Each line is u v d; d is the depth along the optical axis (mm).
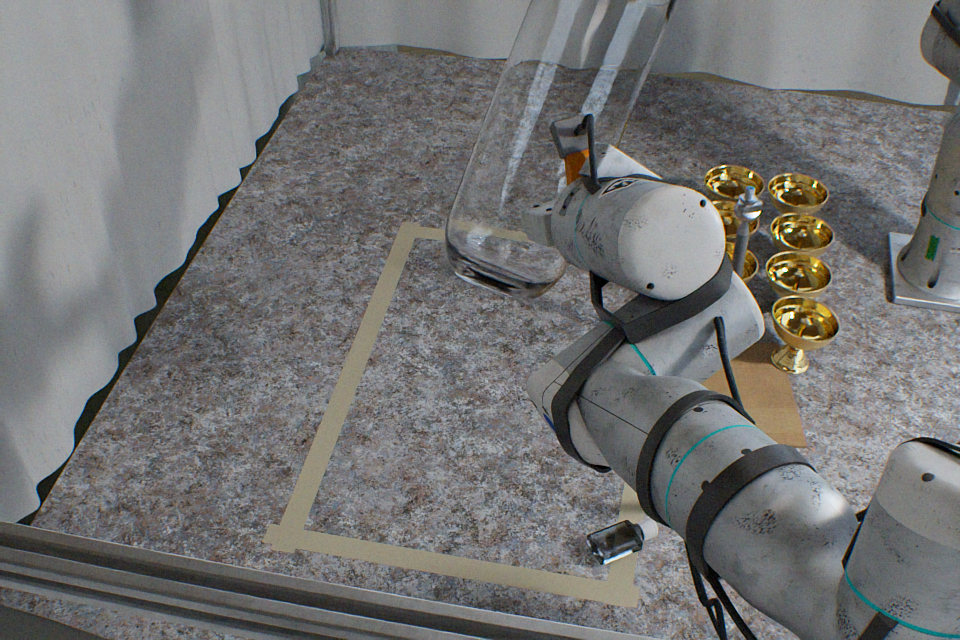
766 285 1778
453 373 1654
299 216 1943
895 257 1800
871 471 1496
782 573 779
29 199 1390
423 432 1572
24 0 1299
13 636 445
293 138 2125
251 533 1454
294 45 2252
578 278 1801
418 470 1523
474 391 1626
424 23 2328
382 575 1402
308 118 2175
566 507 1470
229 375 1665
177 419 1604
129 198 1671
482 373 1652
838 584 752
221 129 1924
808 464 834
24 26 1314
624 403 944
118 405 1628
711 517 821
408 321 1738
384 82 2267
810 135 2093
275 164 2063
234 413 1609
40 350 1468
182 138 1803
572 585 1382
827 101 2183
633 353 1004
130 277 1719
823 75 2193
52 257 1467
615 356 1006
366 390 1634
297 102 2221
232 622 438
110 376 1664
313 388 1640
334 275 1824
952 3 1517
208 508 1486
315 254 1865
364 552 1427
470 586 1386
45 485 1666
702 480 843
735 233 1799
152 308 1781
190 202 1877
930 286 1735
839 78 2199
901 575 687
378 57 2344
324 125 2155
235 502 1492
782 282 1708
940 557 670
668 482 875
